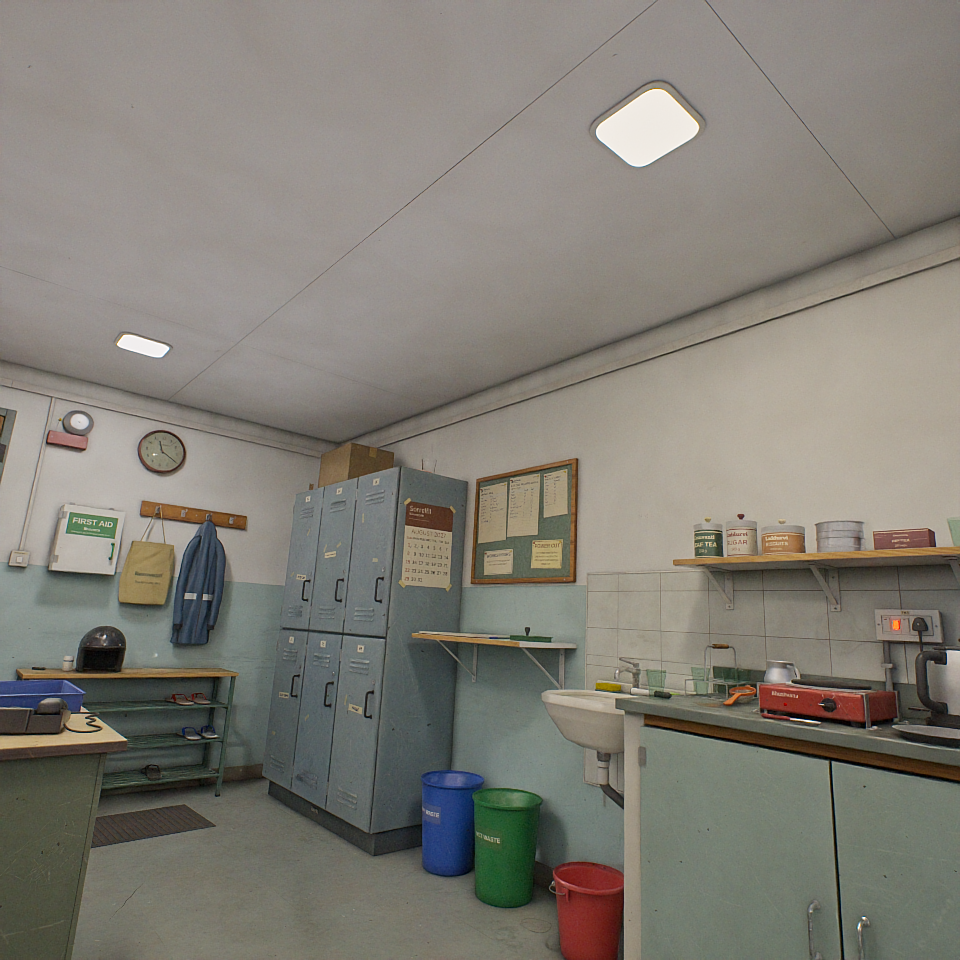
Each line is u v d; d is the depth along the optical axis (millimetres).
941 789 1239
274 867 2634
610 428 2765
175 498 3945
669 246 2114
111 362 3398
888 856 1283
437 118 1630
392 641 3015
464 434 3572
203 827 3061
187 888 2392
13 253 2377
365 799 2854
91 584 3589
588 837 2464
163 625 3803
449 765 3134
